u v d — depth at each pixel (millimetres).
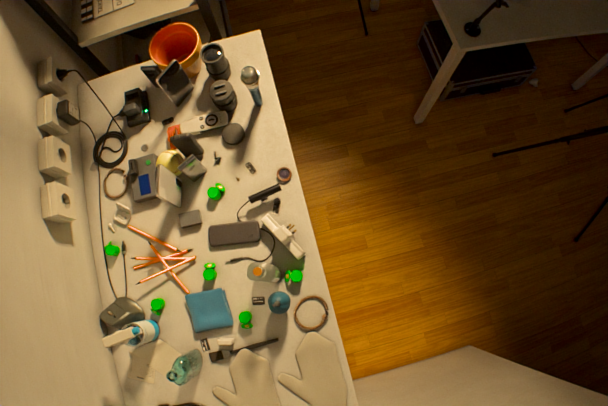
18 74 820
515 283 1840
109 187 1067
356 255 1898
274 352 965
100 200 1058
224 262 1015
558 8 1321
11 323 631
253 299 992
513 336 1786
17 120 796
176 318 989
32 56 893
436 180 1960
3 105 747
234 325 982
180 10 1095
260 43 1142
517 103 2034
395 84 2073
